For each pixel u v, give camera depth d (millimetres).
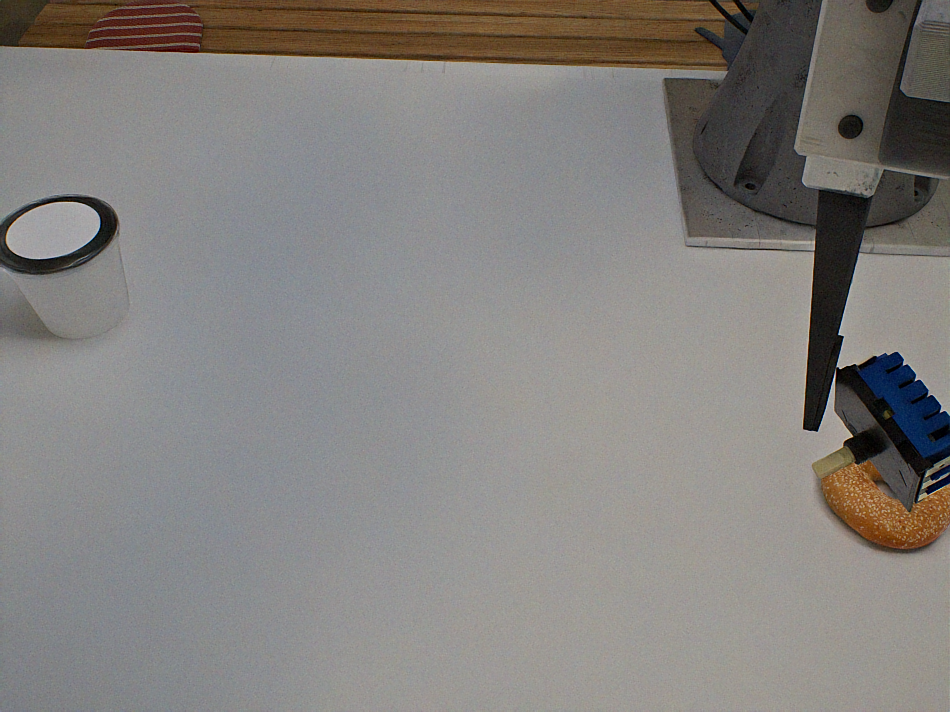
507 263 854
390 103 1035
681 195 908
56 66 1084
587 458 704
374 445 711
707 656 598
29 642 601
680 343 787
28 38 1793
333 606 620
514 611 618
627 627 611
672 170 953
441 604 621
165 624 610
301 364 768
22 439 713
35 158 960
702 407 739
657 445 713
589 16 1875
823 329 302
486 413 733
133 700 576
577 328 798
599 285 835
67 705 573
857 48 234
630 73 1087
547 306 816
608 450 709
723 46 1784
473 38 1805
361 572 637
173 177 940
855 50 235
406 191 927
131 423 724
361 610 618
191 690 580
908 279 843
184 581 632
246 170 949
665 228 890
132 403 738
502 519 667
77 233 741
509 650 600
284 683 584
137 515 667
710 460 704
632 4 1903
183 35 1786
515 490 684
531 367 767
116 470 694
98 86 1055
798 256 864
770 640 605
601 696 579
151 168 950
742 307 817
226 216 898
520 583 632
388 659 595
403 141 985
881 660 597
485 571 638
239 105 1030
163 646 600
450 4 1898
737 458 705
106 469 694
